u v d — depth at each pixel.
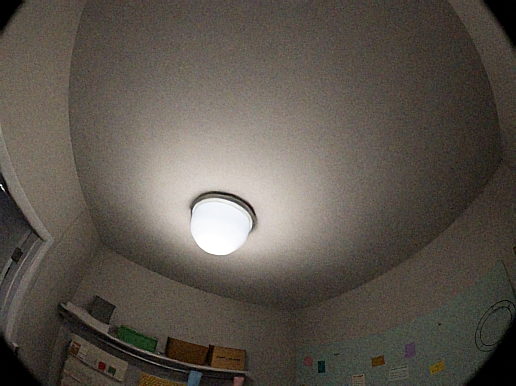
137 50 0.334
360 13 0.236
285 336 1.360
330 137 0.461
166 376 0.658
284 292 1.237
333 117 0.425
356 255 0.831
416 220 0.635
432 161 0.442
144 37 0.311
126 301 0.988
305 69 0.359
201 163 0.557
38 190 0.381
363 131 0.434
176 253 0.981
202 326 1.158
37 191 0.375
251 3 0.265
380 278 1.014
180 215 0.735
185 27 0.305
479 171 0.394
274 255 0.862
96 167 0.617
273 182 0.577
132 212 0.779
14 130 0.175
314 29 0.292
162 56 0.353
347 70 0.342
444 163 0.433
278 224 0.704
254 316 1.434
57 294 0.504
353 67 0.333
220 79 0.394
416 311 0.588
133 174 0.617
